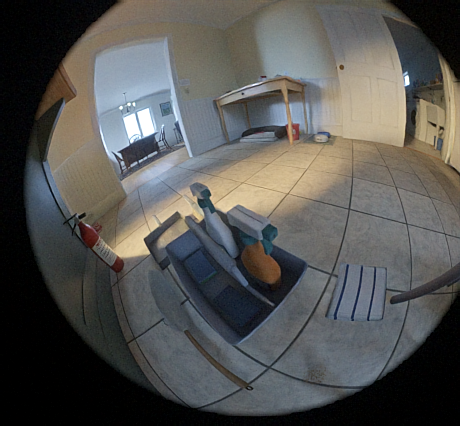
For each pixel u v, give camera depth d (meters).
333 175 0.724
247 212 0.187
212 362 0.091
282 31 1.005
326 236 0.403
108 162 0.881
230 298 0.264
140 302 0.230
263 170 0.949
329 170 0.784
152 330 0.151
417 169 0.531
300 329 0.178
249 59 1.605
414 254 0.181
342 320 0.159
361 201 0.490
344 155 0.952
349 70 0.862
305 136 1.692
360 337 0.092
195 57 1.274
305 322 0.192
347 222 0.425
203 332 0.188
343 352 0.077
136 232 0.573
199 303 0.210
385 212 0.389
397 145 0.969
